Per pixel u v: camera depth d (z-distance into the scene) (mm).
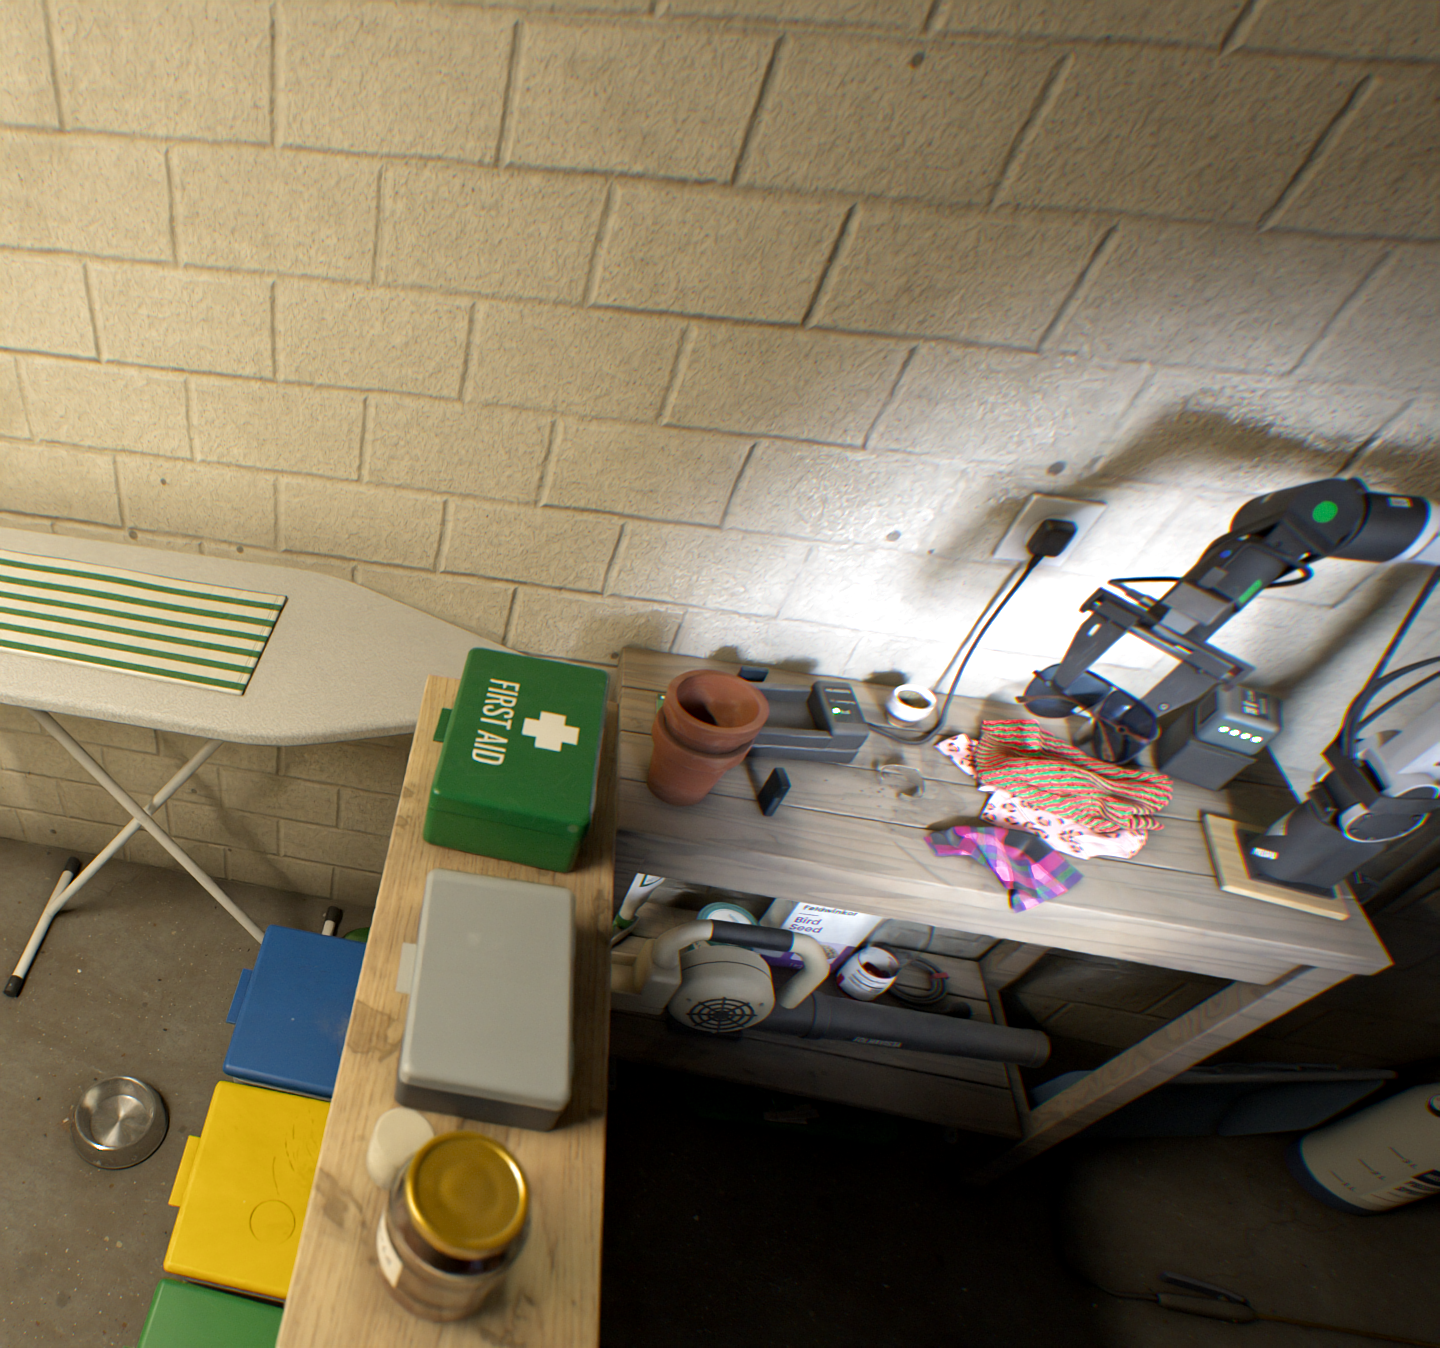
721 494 1218
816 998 1601
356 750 1736
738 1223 1689
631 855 1239
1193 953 1163
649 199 993
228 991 1979
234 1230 1186
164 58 993
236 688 1233
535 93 947
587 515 1282
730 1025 1611
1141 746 884
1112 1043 1899
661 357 1109
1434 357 947
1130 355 1004
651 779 1224
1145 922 1117
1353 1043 1742
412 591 1440
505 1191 554
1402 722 1248
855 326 1040
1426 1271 1646
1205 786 1244
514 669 961
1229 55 819
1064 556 1170
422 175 1022
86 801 2045
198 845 2078
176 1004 1959
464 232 1055
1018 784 1217
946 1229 1685
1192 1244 1671
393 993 812
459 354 1157
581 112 950
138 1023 1931
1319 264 912
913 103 889
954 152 910
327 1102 1296
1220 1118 1766
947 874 1155
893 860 1168
